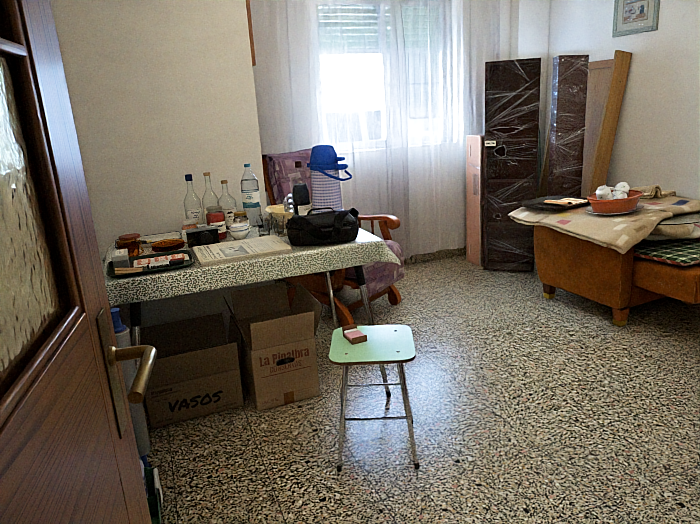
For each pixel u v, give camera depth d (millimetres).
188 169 2702
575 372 2615
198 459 2125
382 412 2373
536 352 2842
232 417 2403
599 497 1802
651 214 3037
